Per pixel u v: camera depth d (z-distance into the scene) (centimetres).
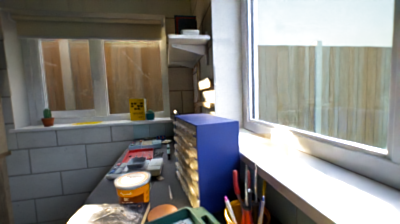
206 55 106.1
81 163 155.3
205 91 120.3
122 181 58.1
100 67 167.8
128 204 52.4
